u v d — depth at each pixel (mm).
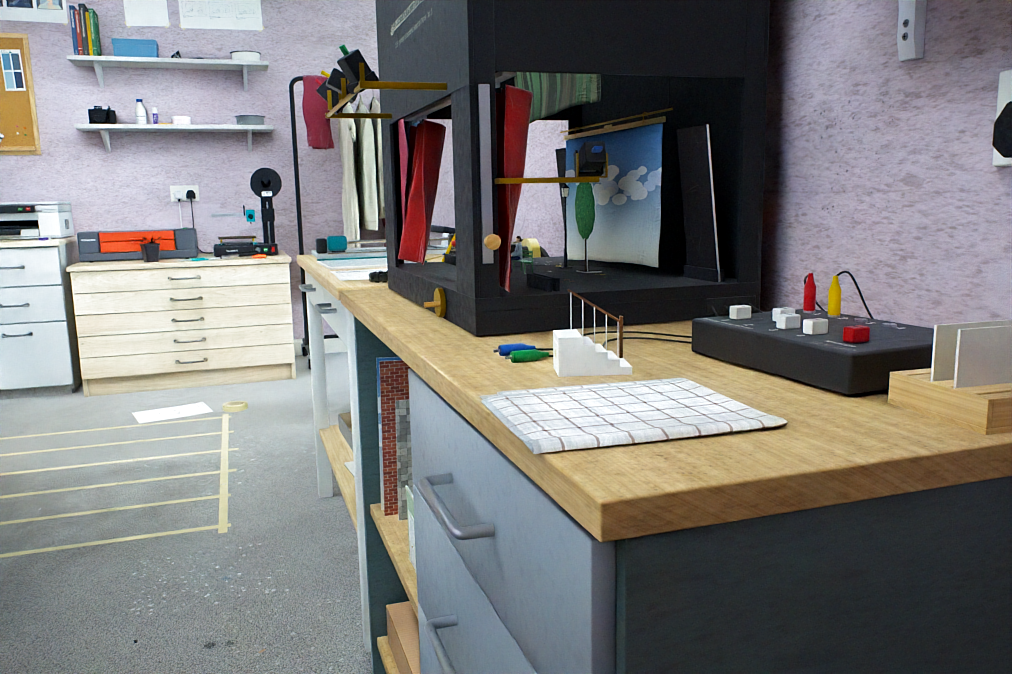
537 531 544
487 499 654
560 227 1803
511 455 573
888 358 640
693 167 1065
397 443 1397
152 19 4339
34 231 3936
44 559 2117
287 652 1658
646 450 516
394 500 1454
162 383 4001
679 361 786
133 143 4402
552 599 525
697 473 472
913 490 500
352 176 4360
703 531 468
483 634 697
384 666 1485
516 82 1353
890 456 495
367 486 1505
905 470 495
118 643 1705
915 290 872
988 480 532
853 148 943
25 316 3819
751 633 490
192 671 1598
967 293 810
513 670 620
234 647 1680
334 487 2604
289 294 4095
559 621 516
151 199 4472
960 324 581
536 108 1285
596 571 462
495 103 904
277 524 2315
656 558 461
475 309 934
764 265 1117
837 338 689
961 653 549
